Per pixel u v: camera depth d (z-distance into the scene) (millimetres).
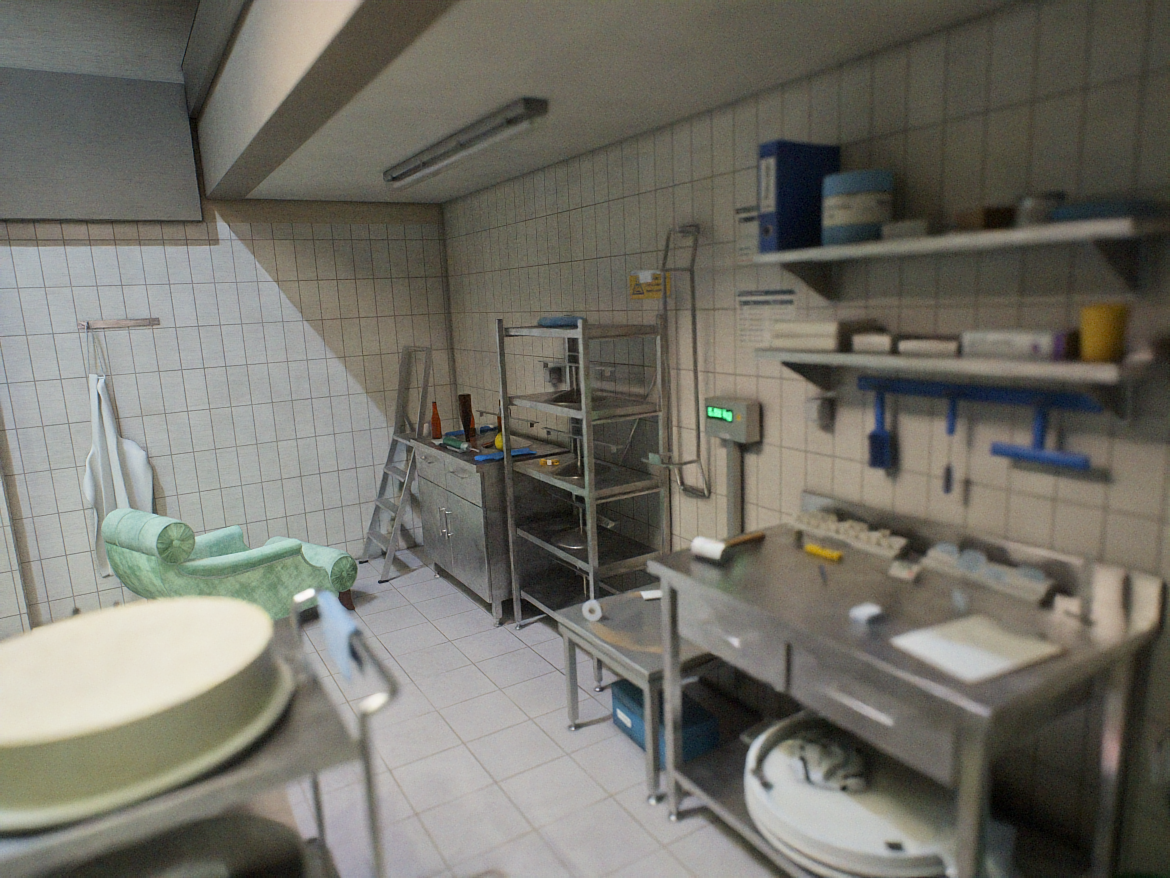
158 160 4220
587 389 3088
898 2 1841
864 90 2285
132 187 4174
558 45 2043
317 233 4801
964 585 2049
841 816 2086
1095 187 1793
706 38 2041
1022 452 1956
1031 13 1861
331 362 4955
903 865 1879
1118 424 1820
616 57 2169
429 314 5255
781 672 1986
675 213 3109
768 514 2883
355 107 2585
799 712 2742
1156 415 1750
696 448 3097
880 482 2427
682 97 2648
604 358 3712
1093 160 1789
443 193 4715
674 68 2301
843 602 1974
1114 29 1718
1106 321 1625
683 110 2839
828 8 1860
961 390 2137
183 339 4493
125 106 4107
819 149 2319
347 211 4877
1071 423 1910
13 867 1202
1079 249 1841
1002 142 1961
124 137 4124
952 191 2093
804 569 2217
